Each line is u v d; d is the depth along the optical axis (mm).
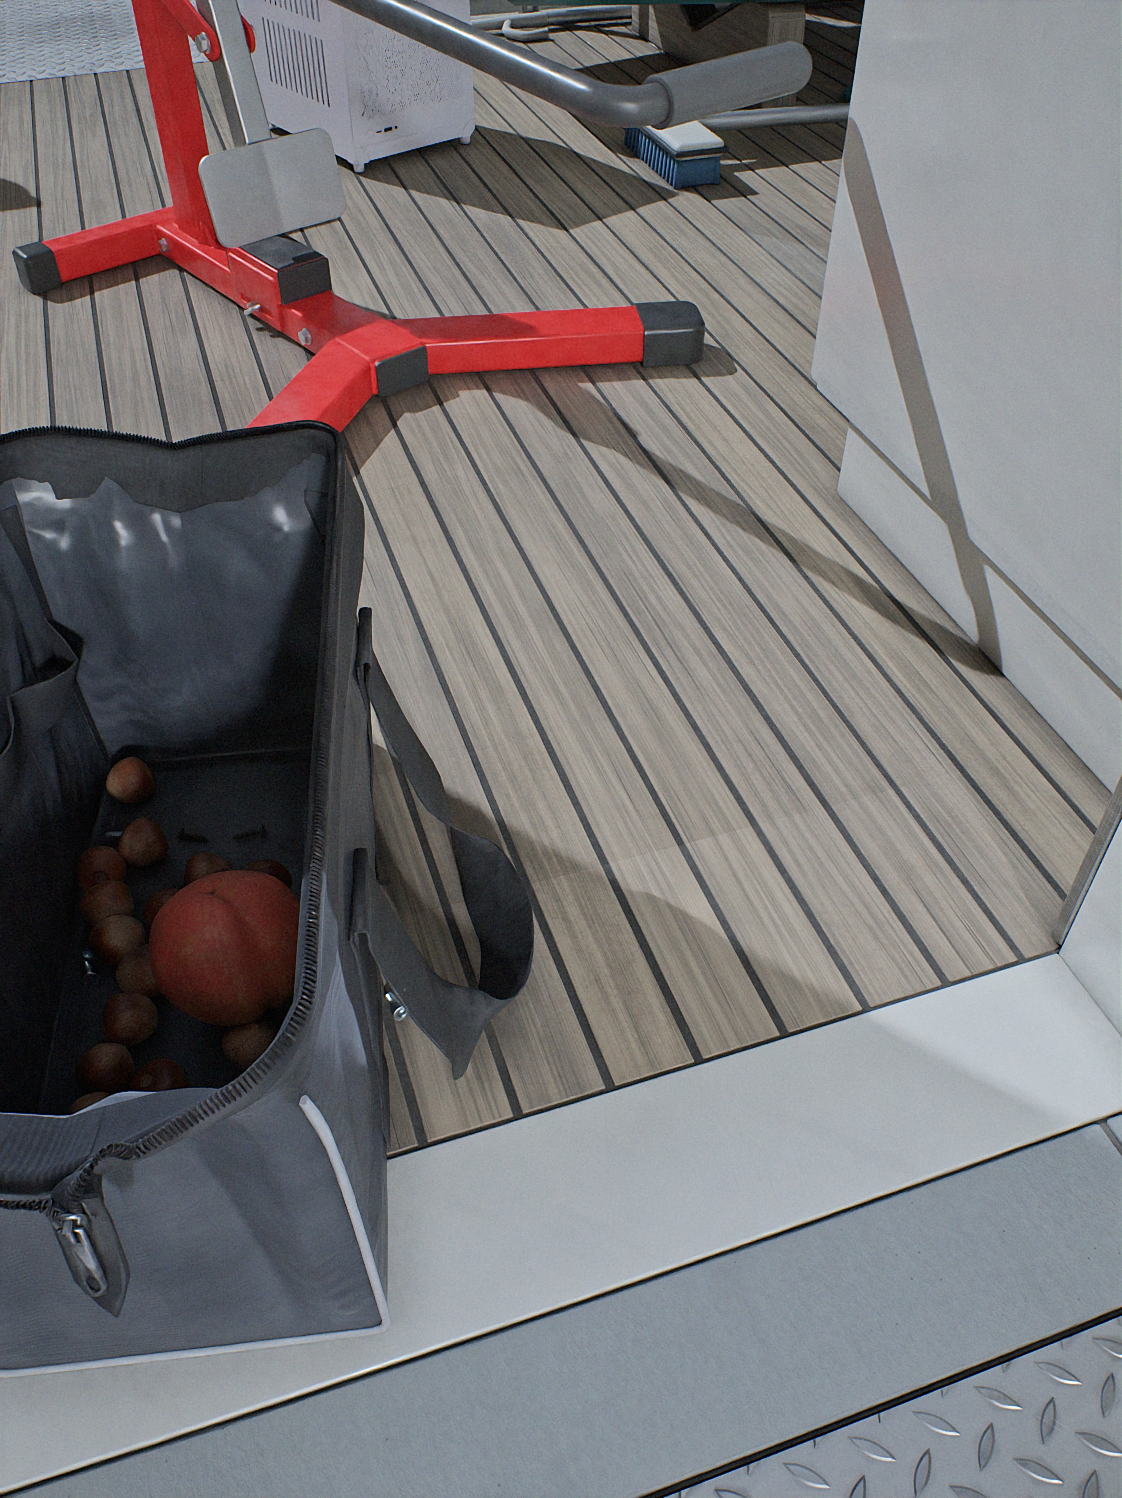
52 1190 376
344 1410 545
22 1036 641
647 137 1673
